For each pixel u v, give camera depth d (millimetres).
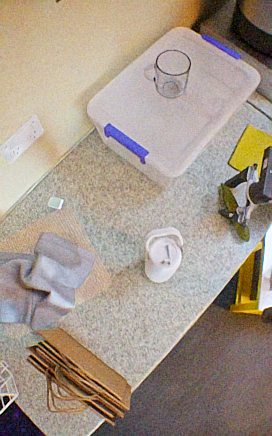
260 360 1615
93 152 946
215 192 912
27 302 816
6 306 793
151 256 631
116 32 723
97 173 928
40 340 804
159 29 855
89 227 885
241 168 920
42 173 918
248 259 1615
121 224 888
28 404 756
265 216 893
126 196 909
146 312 825
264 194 666
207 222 889
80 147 951
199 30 1002
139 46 844
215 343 1644
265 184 672
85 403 565
